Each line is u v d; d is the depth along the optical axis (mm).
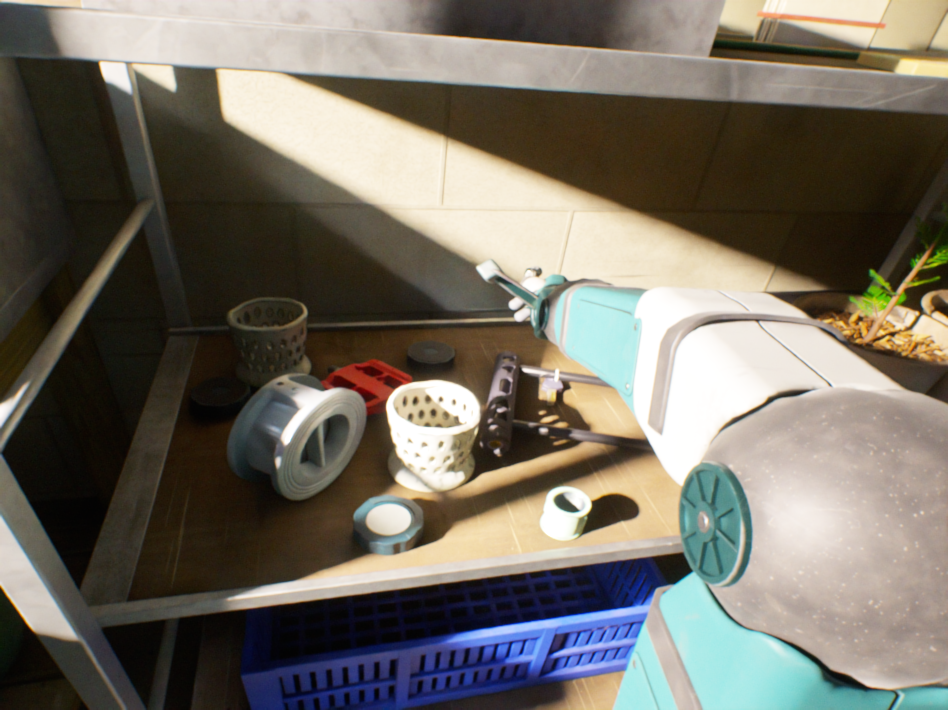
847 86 343
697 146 1012
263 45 271
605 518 673
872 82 344
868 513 147
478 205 999
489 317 1153
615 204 1051
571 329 440
